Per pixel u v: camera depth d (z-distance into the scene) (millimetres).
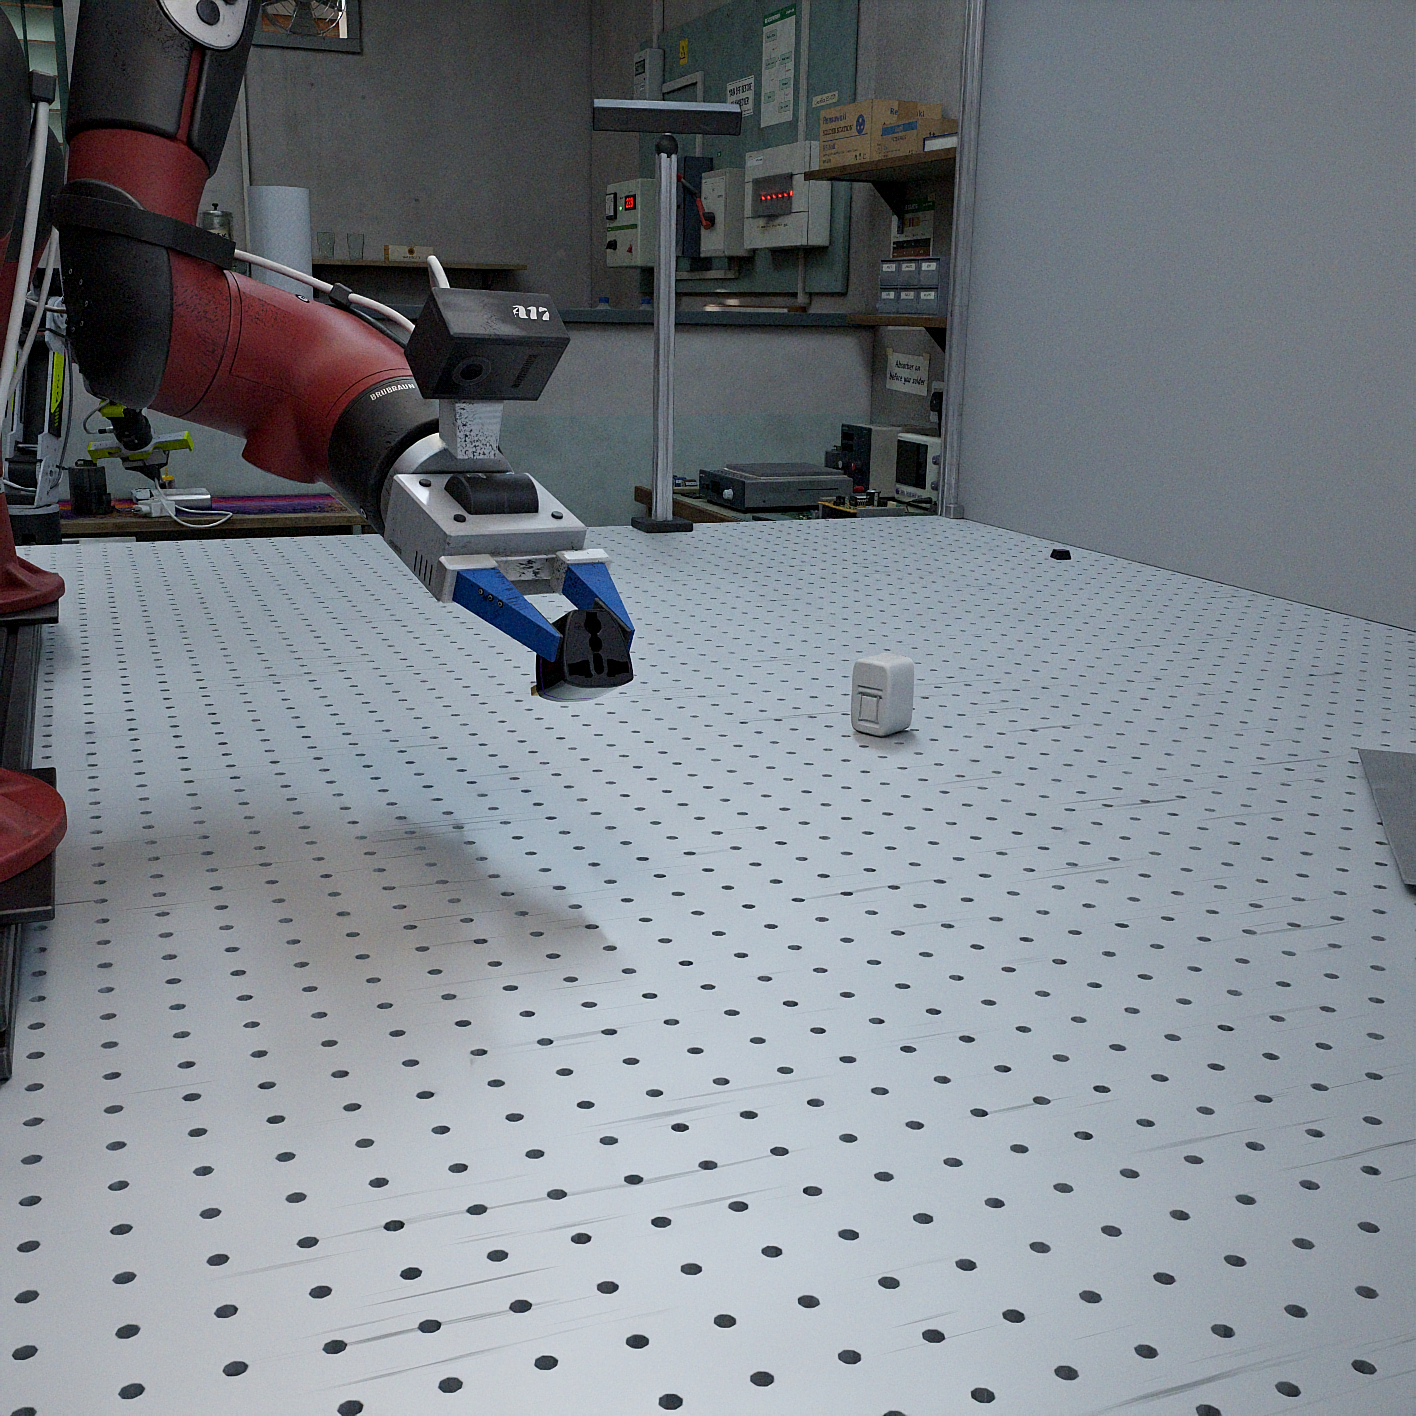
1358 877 775
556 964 654
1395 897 749
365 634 1288
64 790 868
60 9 5077
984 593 1534
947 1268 452
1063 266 1834
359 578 1545
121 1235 459
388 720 1027
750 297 4455
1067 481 1859
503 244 5684
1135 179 1700
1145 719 1069
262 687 1106
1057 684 1165
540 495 816
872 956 668
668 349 1867
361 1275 443
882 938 688
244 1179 490
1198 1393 402
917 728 1034
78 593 1438
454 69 5481
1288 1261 458
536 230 5715
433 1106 536
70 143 817
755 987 636
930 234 3489
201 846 785
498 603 731
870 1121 533
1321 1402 399
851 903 727
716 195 4358
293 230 3250
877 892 742
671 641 1286
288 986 627
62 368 2574
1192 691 1152
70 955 652
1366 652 1299
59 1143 508
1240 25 1534
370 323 903
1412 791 890
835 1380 404
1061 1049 588
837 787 903
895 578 1609
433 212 5570
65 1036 581
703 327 3617
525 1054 575
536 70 5582
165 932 678
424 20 5408
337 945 668
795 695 1115
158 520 2926
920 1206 483
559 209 5727
